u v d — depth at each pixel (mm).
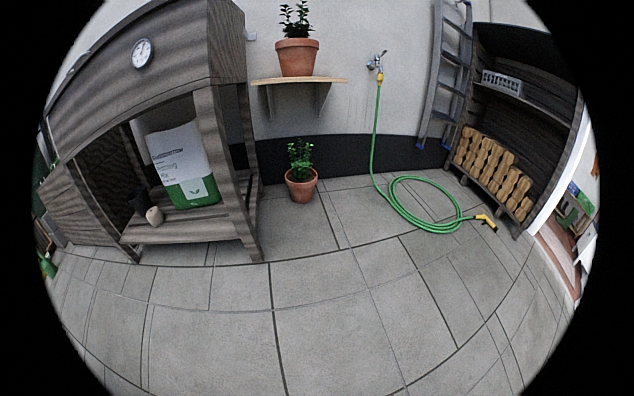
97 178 342
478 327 308
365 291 535
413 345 344
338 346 380
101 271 357
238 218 454
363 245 697
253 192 723
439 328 367
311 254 664
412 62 701
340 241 716
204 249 644
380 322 436
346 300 508
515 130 641
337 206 895
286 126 847
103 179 386
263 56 591
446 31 533
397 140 1029
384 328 415
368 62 688
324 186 1042
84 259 329
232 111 723
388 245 691
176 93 219
